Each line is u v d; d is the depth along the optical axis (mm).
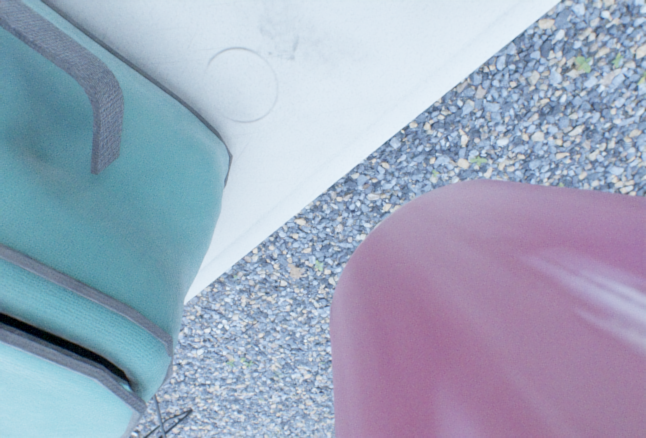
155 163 208
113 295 138
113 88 157
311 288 1505
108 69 158
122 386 131
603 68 986
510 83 1007
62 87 182
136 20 246
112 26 248
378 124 298
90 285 134
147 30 250
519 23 254
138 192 193
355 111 291
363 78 275
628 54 961
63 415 134
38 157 160
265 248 1361
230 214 350
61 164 168
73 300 127
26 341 111
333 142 307
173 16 245
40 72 174
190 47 258
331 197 1237
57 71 184
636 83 1015
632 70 998
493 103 1043
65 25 219
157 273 164
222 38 255
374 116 294
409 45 261
